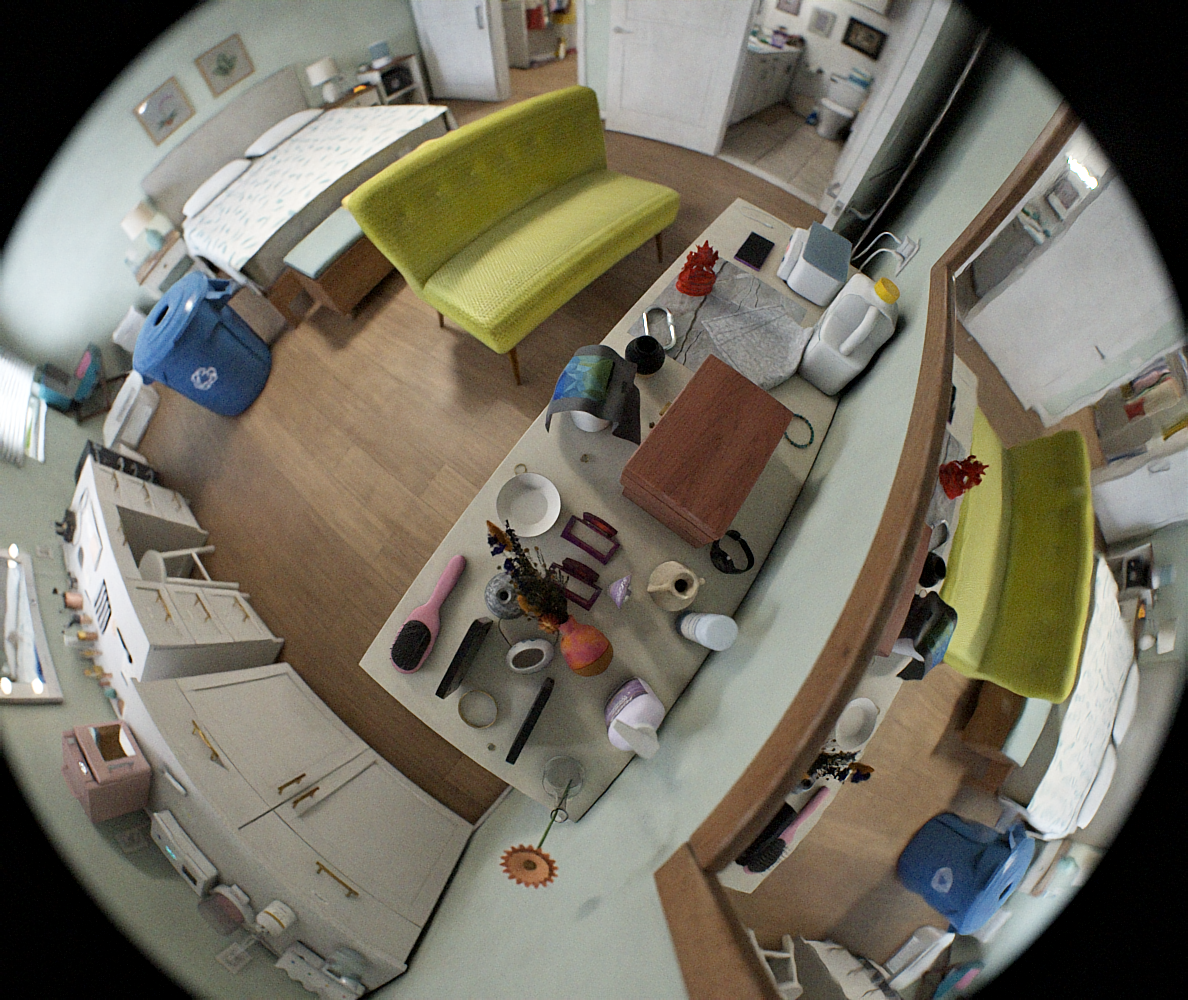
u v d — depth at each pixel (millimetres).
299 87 1420
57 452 888
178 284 1047
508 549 538
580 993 165
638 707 459
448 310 1339
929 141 643
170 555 1172
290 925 364
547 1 1855
